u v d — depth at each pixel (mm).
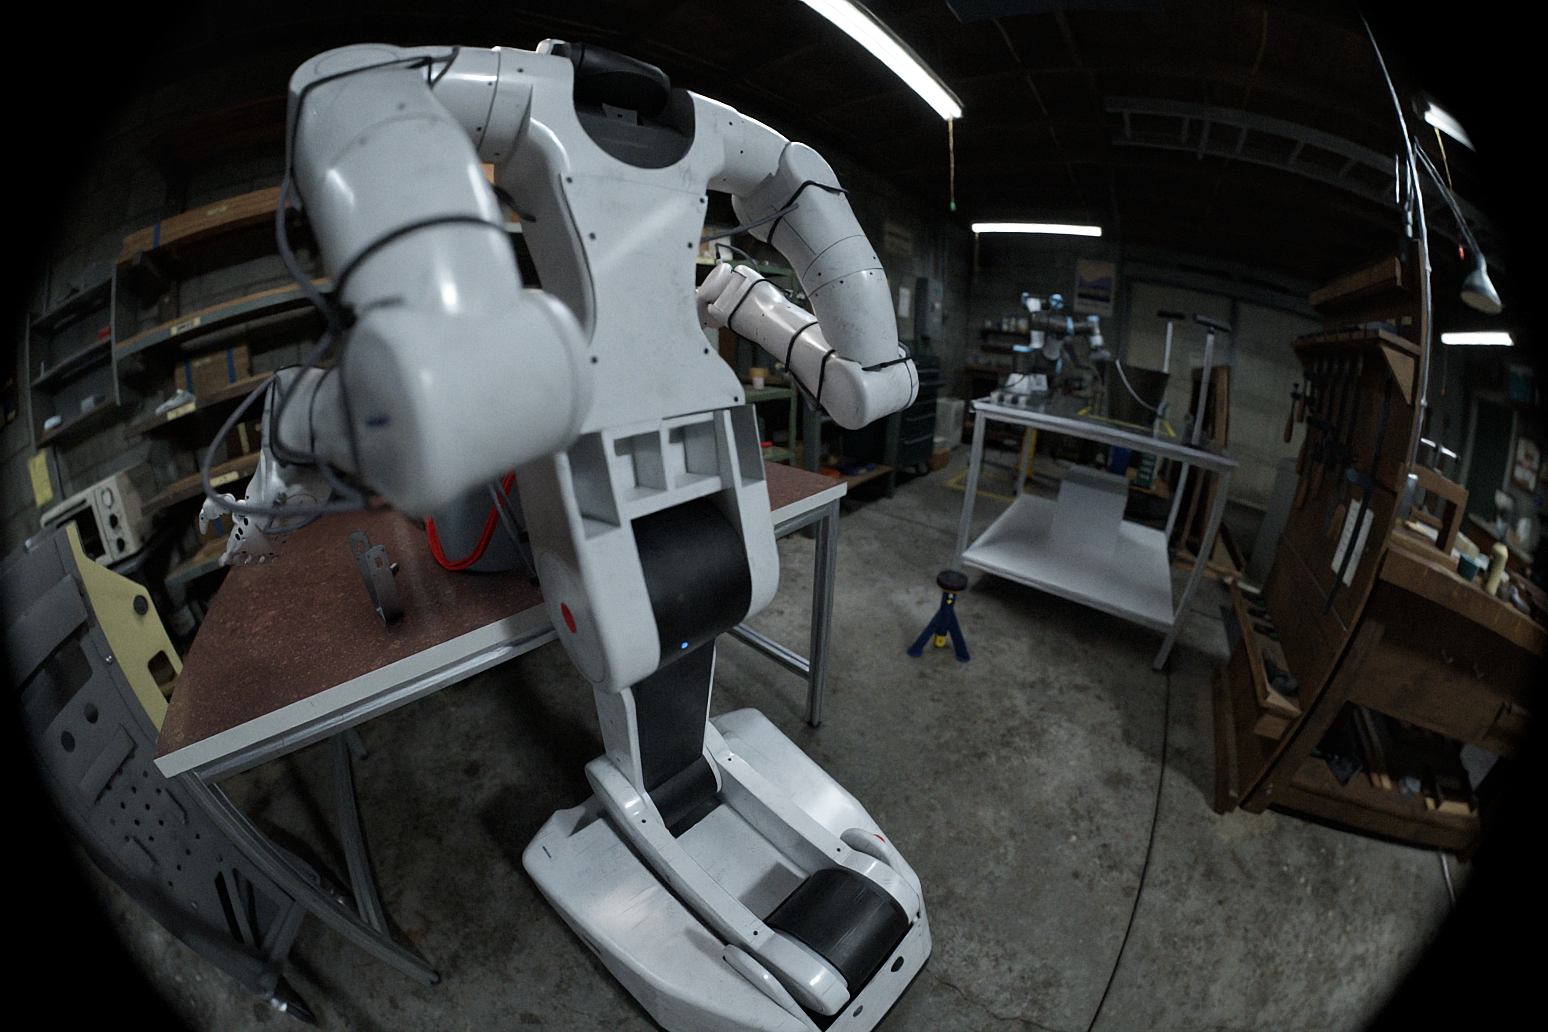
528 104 218
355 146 97
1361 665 445
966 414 5297
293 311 885
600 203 280
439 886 659
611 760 585
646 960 402
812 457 2357
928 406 3362
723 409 442
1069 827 858
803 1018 342
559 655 1546
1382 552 384
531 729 1199
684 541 385
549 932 637
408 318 118
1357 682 460
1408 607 341
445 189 125
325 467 180
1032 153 2230
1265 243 2116
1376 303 361
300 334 933
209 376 639
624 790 545
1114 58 960
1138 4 396
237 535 269
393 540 689
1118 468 2387
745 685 1456
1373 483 417
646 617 342
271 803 632
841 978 360
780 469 1094
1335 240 1289
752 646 1359
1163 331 3394
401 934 504
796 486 975
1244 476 3128
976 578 2105
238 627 371
